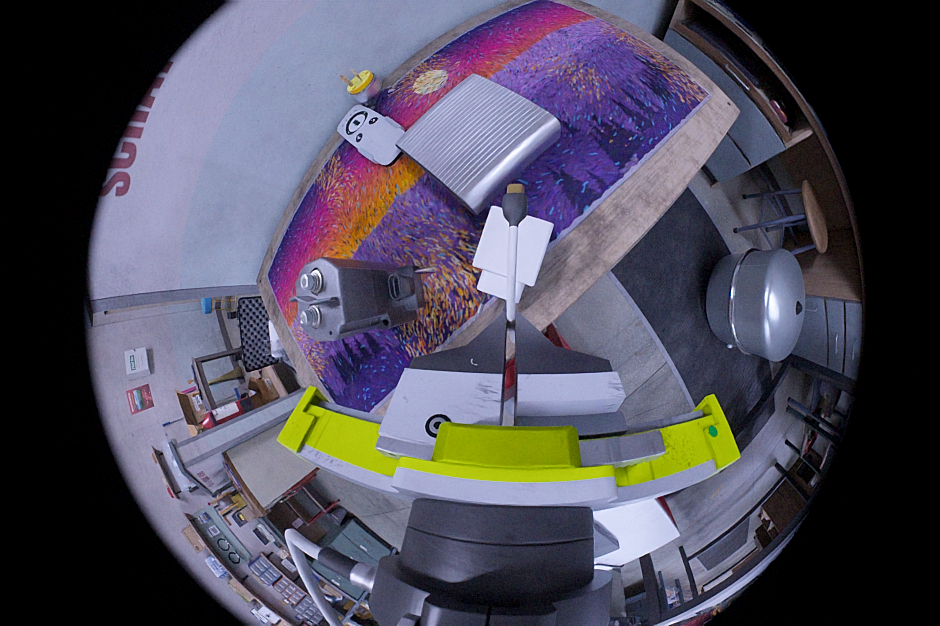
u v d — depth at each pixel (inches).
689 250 27.78
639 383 32.36
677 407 30.27
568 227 6.70
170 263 4.62
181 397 21.83
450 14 5.65
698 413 2.29
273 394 47.29
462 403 2.68
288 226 10.18
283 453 32.08
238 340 69.69
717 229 25.20
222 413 24.76
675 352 30.05
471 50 6.55
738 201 22.28
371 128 7.22
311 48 3.83
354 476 2.19
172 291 5.37
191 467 11.17
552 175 6.62
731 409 25.76
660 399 31.30
